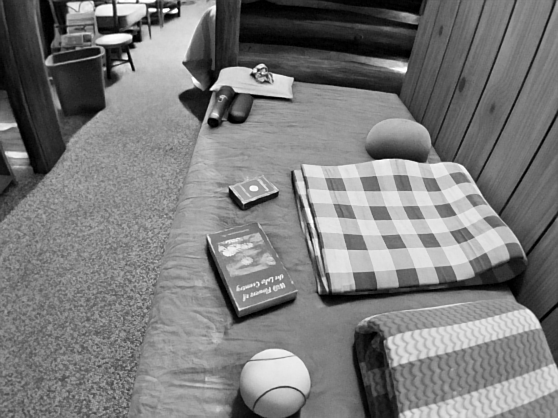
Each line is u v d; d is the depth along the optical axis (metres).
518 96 0.681
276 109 1.106
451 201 0.788
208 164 0.863
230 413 0.439
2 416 0.768
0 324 0.992
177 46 3.214
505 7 0.685
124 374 0.958
